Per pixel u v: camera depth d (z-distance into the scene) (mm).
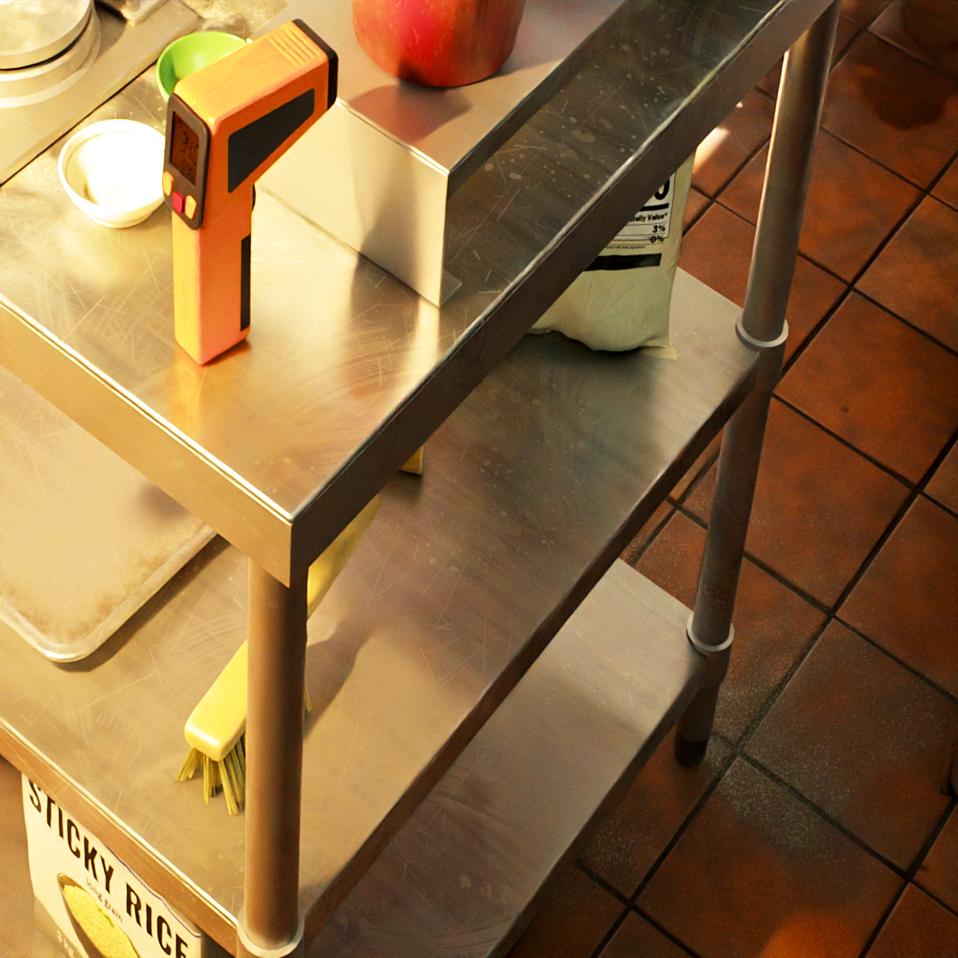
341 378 1363
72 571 1777
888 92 3060
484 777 2103
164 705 1706
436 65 1388
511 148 1513
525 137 1522
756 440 2076
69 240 1416
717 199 2888
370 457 1347
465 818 2073
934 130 3018
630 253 1932
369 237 1420
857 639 2451
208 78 1280
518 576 1820
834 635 2451
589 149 1520
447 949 1985
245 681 1645
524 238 1458
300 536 1307
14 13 1483
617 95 1559
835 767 2340
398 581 1804
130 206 1434
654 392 1965
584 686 2182
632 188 1535
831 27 1834
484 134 1376
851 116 3020
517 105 1398
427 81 1396
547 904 2202
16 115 1472
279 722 1449
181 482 1342
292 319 1391
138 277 1401
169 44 1539
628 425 1937
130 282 1398
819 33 1832
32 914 1966
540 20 1453
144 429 1343
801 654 2434
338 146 1402
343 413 1346
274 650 1412
